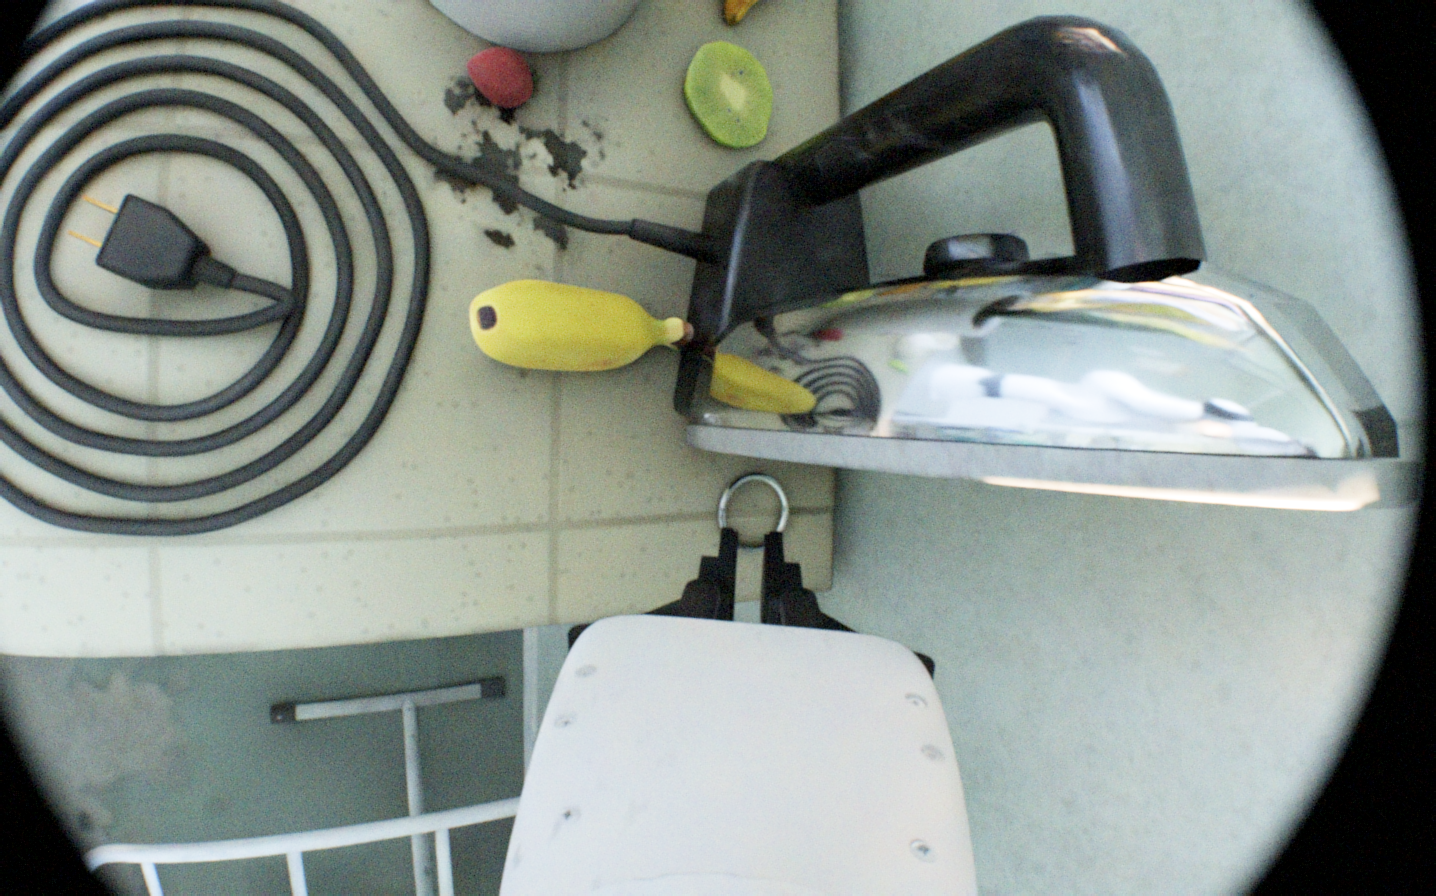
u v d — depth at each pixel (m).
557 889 0.104
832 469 0.339
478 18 0.249
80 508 0.207
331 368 0.243
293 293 0.228
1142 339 0.132
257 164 0.227
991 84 0.176
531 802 0.124
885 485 0.327
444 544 0.261
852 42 0.353
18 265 0.196
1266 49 0.165
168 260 0.202
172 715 0.920
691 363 0.285
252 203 0.231
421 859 0.854
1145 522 0.207
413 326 0.250
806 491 0.333
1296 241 0.164
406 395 0.255
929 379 0.167
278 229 0.235
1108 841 0.208
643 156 0.295
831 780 0.126
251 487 0.232
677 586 0.303
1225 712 0.177
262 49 0.227
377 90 0.243
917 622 0.304
